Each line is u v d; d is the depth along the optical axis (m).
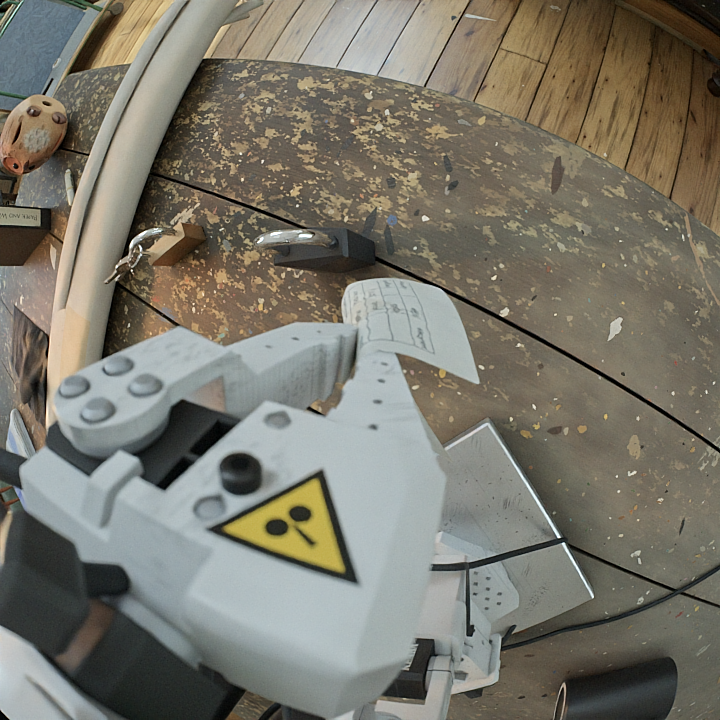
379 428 0.074
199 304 0.326
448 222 0.252
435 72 0.911
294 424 0.061
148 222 0.338
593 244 0.223
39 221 0.388
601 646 0.246
